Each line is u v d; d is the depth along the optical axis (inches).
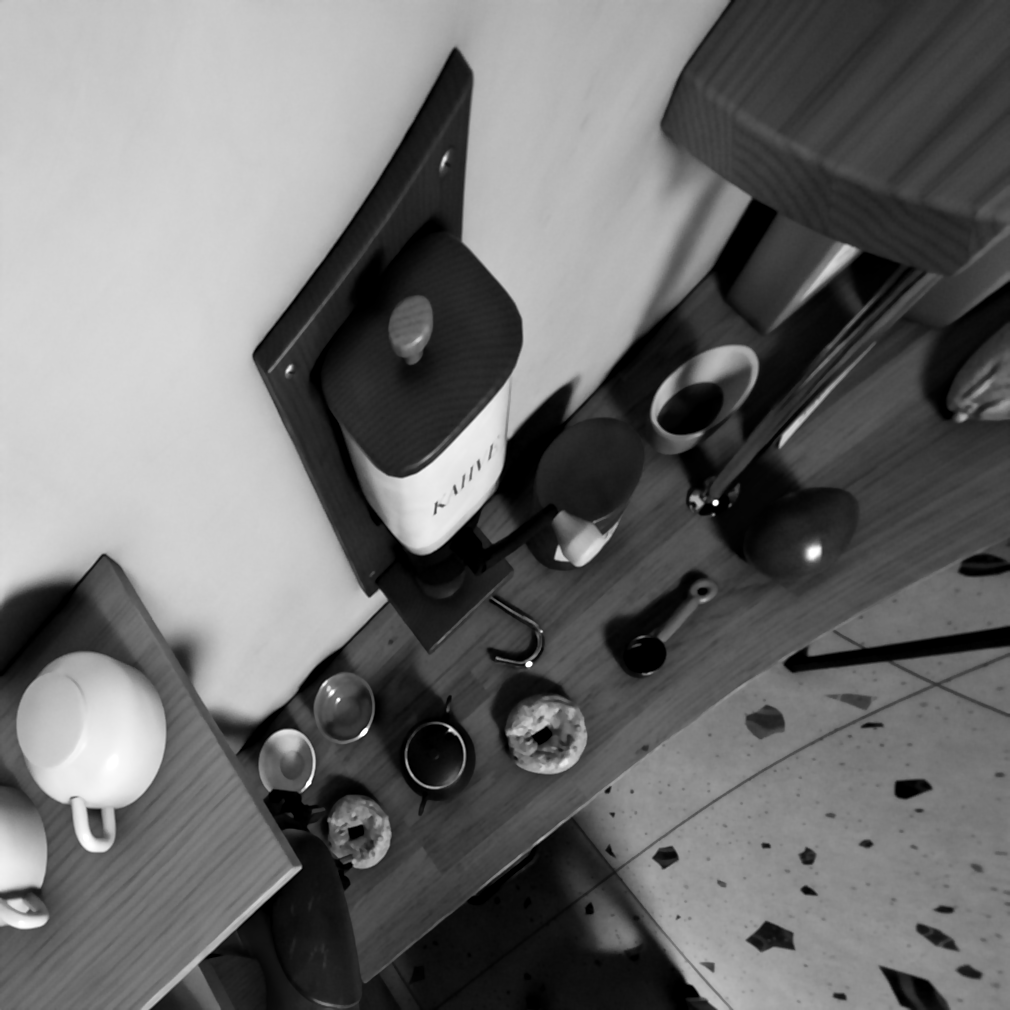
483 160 16.00
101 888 15.97
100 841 14.97
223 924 14.60
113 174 10.93
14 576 15.53
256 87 11.61
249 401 16.19
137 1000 15.31
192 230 12.23
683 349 28.96
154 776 15.63
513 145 16.41
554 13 15.22
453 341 14.11
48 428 13.18
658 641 27.32
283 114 12.12
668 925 56.87
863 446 26.79
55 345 12.07
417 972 64.50
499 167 16.50
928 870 52.70
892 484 26.43
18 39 9.68
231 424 16.37
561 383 27.18
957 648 44.95
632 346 29.26
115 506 15.90
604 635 28.92
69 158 10.50
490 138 15.76
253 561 21.79
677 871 56.92
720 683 27.22
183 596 20.65
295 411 16.45
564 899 59.99
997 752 52.51
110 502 15.70
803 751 54.86
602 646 28.91
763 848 55.10
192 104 11.12
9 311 11.24
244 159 12.08
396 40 12.91
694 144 19.60
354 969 15.86
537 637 29.67
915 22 18.00
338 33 12.12
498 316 13.85
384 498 16.86
